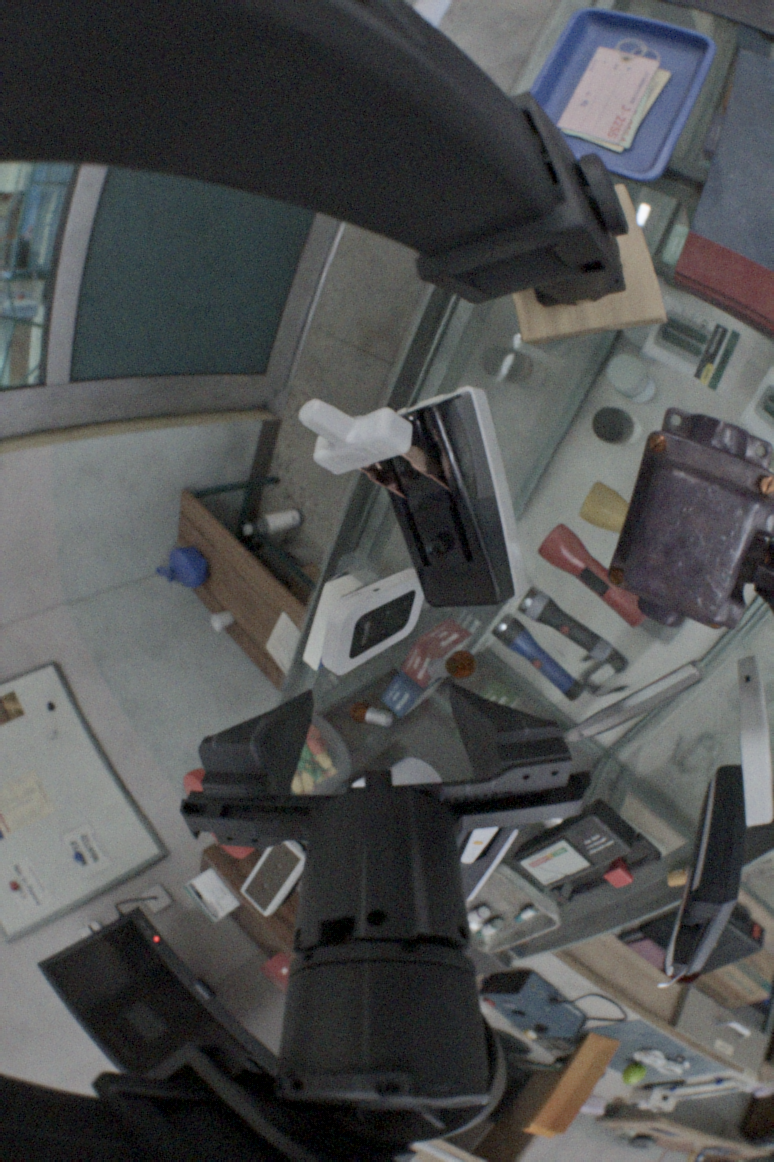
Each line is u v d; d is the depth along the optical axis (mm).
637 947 923
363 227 100
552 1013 530
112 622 1491
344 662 319
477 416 278
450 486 266
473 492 267
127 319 1040
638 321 199
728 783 223
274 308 1385
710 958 735
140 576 1693
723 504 150
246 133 52
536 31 565
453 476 262
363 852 125
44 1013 518
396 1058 64
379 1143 69
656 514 171
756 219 124
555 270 130
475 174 76
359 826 135
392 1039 69
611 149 166
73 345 963
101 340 1024
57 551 1310
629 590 216
